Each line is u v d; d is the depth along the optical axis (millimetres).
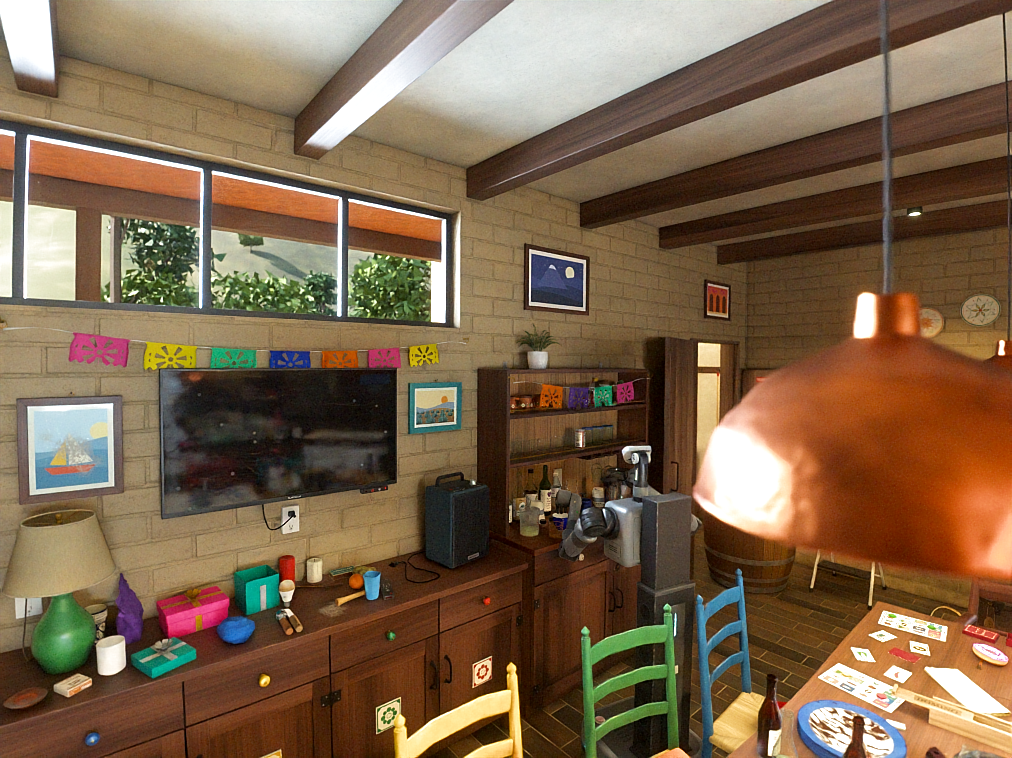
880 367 440
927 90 1875
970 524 346
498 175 2581
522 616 2496
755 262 4920
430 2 1338
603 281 3565
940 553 348
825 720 1445
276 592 2007
